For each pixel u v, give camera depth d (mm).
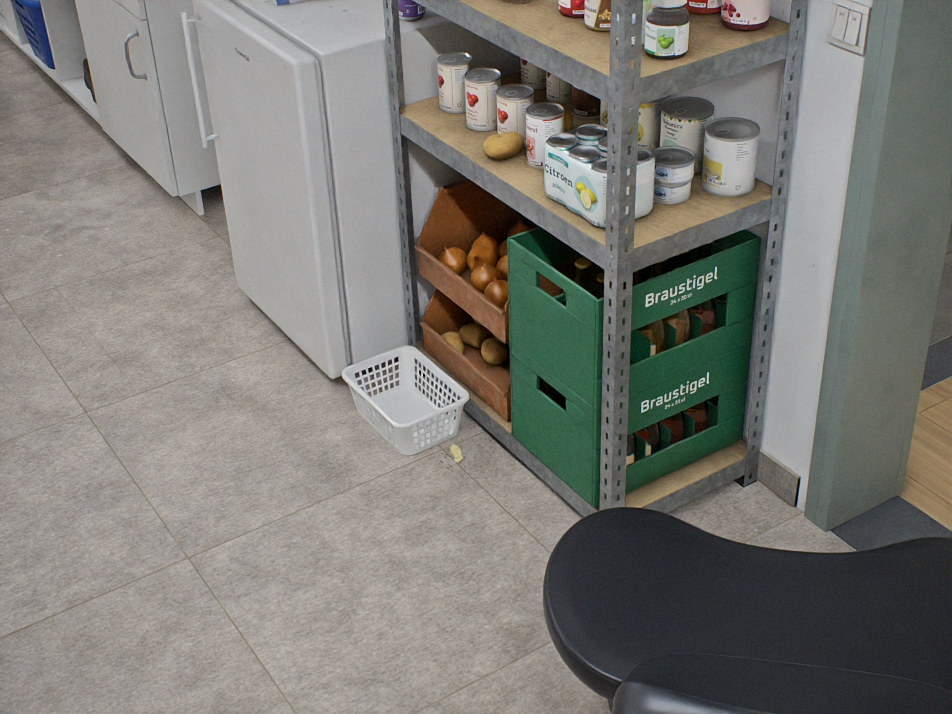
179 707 2455
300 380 3306
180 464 3046
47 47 4730
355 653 2547
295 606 2656
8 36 5129
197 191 4008
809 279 2583
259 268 3403
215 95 3257
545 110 2632
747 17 2342
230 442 3107
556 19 2448
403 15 2944
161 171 3986
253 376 3327
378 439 3095
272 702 2455
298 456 3054
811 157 2470
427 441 3075
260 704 2452
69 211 4100
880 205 2378
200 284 3710
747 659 1800
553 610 2058
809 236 2544
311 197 2960
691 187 2571
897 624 2001
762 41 2324
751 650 1969
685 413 2814
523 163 2685
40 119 4682
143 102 3909
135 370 3368
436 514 2869
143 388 3302
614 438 2591
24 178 4300
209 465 3039
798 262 2594
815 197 2496
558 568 2131
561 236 2507
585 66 2265
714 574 2100
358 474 2992
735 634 1995
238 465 3035
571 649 1994
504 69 3090
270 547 2802
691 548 2152
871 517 2816
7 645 2601
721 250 2742
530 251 2716
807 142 2467
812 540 2763
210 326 3528
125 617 2650
